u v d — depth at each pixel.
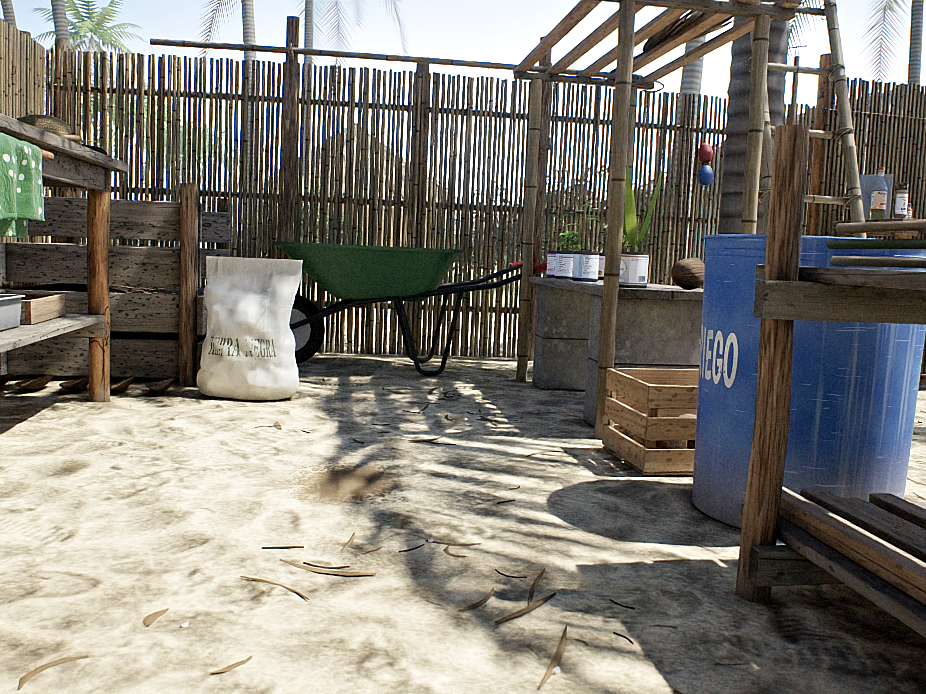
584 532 1.689
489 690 1.052
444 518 1.741
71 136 2.318
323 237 4.333
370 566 1.470
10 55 3.597
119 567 1.398
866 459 1.648
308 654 1.130
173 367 3.239
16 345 2.012
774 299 1.269
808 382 1.639
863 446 1.642
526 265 3.677
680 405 2.137
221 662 1.094
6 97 3.572
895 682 1.113
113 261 3.160
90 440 2.266
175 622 1.205
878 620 1.304
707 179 4.497
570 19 2.759
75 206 3.116
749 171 2.547
